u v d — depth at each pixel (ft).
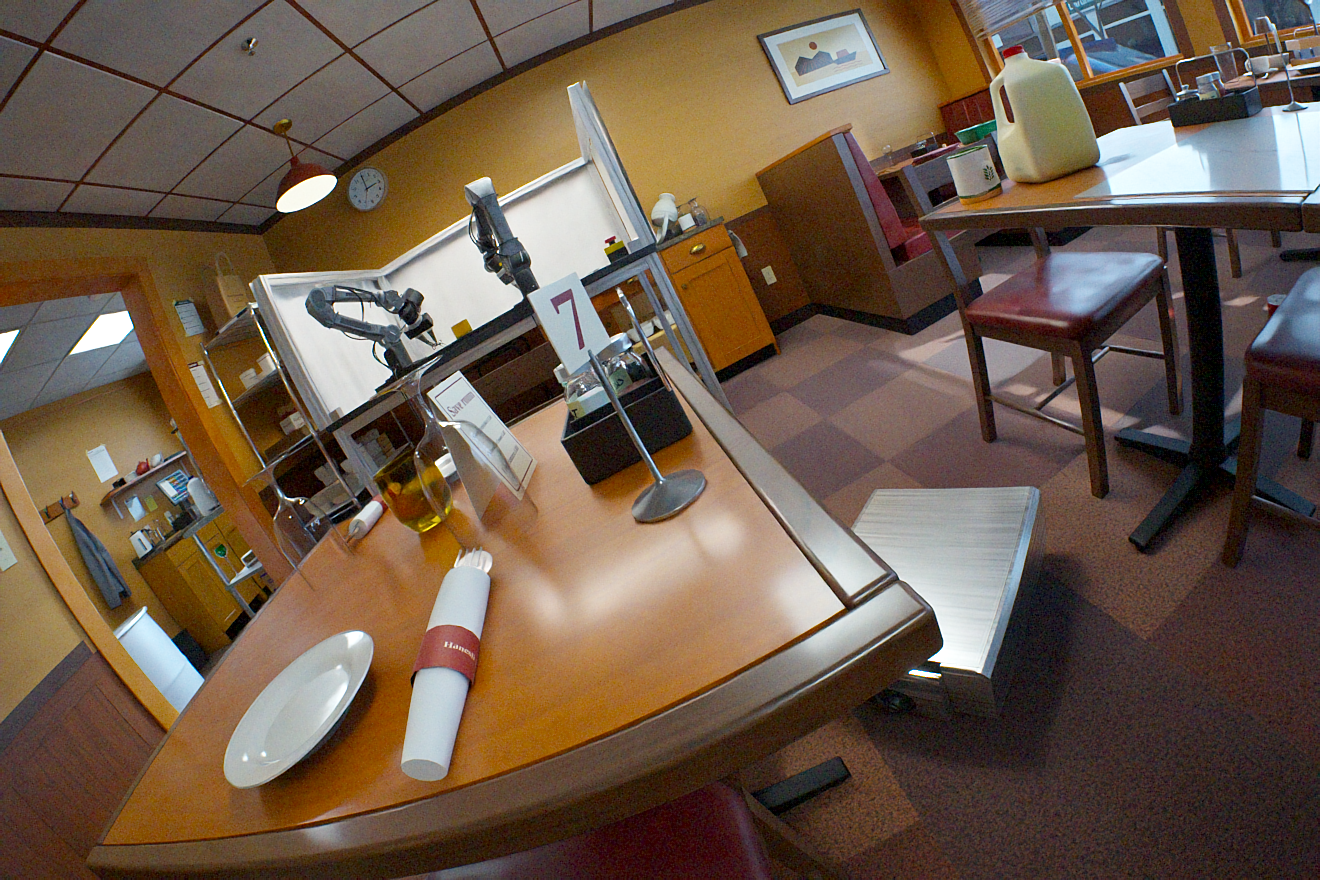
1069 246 8.450
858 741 2.549
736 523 0.967
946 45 10.707
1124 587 2.536
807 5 10.320
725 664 0.642
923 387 6.354
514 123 9.404
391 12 5.160
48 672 1.378
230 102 4.386
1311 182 0.939
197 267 5.944
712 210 10.779
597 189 8.310
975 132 8.078
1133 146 2.550
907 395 6.362
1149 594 2.375
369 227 9.008
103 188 3.403
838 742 2.599
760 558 0.836
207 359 5.626
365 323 4.610
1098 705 1.983
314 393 4.572
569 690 0.694
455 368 4.983
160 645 3.520
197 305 5.760
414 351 7.956
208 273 6.227
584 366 1.635
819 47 10.566
